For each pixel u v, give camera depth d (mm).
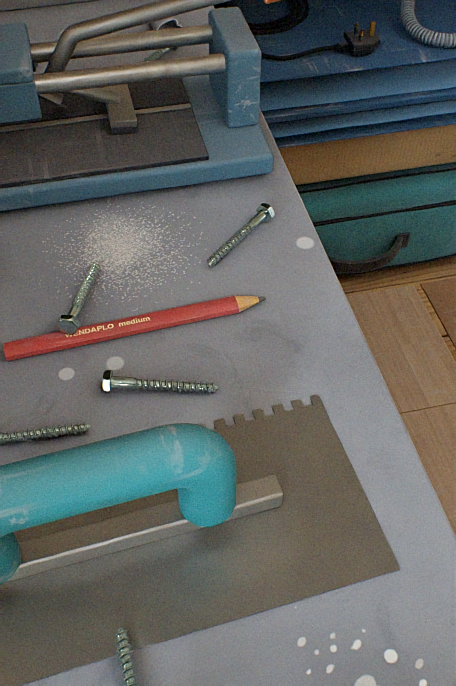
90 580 396
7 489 339
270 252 558
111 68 569
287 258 554
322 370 487
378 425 460
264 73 1230
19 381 481
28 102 563
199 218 582
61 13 790
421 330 1541
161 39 604
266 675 367
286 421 461
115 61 729
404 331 1539
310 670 368
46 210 588
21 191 570
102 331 499
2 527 340
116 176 580
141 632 379
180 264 550
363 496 428
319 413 464
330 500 426
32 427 459
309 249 560
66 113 613
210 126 622
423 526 417
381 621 384
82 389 477
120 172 582
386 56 1265
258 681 365
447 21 1341
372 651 374
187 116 623
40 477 342
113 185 583
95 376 484
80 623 382
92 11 793
